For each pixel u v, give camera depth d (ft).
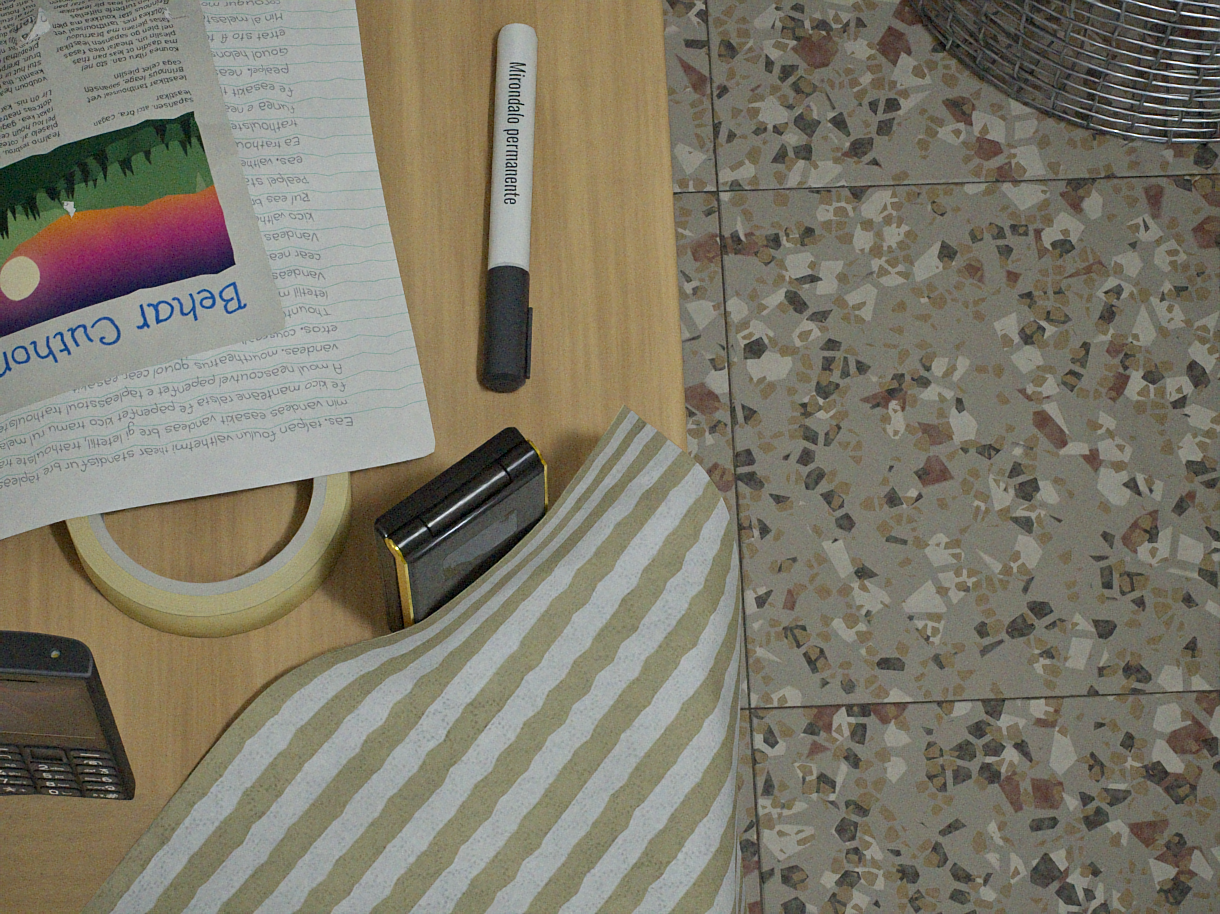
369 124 4.107
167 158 4.019
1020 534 6.657
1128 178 6.943
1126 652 6.571
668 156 4.173
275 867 3.821
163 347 3.967
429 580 3.686
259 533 3.984
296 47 4.112
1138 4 6.269
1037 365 6.789
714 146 6.963
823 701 6.528
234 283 3.989
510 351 4.018
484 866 3.838
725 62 7.028
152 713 3.903
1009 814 6.451
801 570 6.624
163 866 3.822
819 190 6.924
